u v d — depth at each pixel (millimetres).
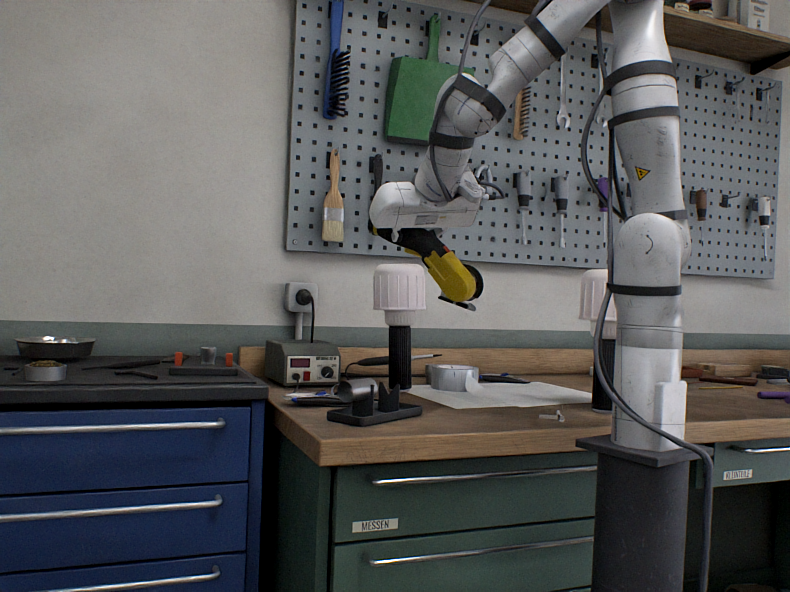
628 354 995
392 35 1757
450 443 1092
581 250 1988
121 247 1560
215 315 1641
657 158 1016
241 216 1657
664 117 995
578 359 1995
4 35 1461
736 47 2098
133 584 1096
